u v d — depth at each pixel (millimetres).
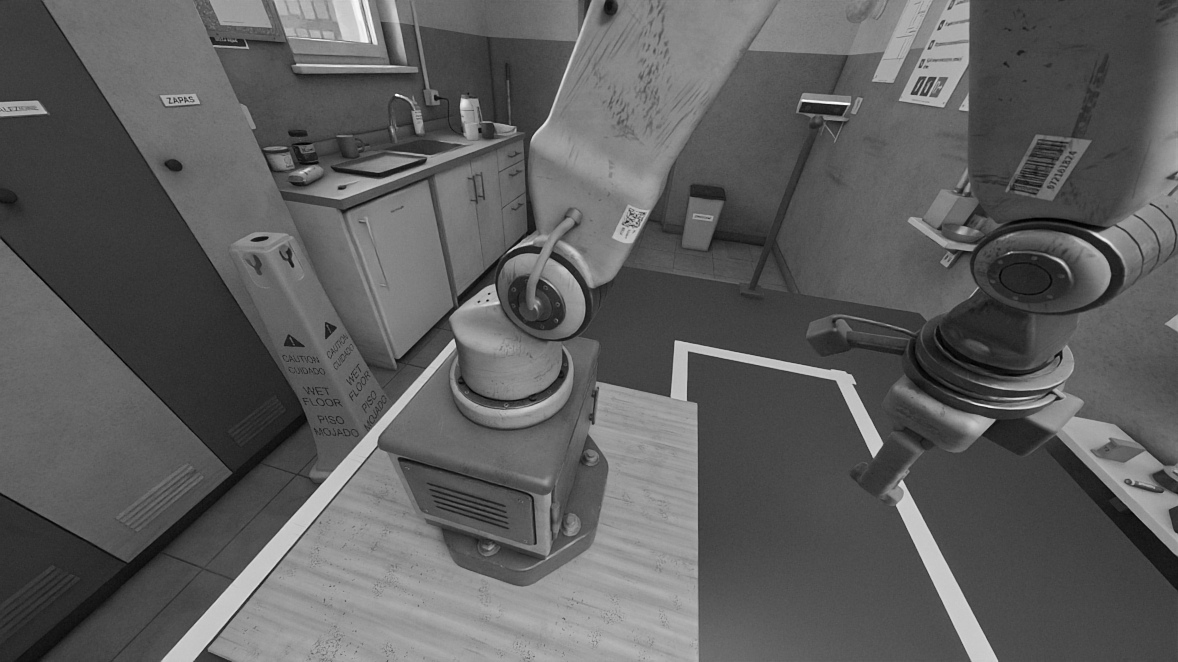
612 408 632
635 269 1092
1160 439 706
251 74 1475
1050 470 588
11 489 818
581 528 424
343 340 1162
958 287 1235
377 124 2116
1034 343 183
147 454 1036
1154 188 129
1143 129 124
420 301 1931
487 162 2292
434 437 317
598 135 191
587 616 393
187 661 360
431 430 323
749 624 404
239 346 1214
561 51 2954
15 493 825
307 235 1453
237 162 1110
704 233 3160
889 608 423
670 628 389
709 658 379
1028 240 159
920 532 496
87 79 811
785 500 523
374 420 1322
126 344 951
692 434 596
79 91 803
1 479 803
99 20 812
